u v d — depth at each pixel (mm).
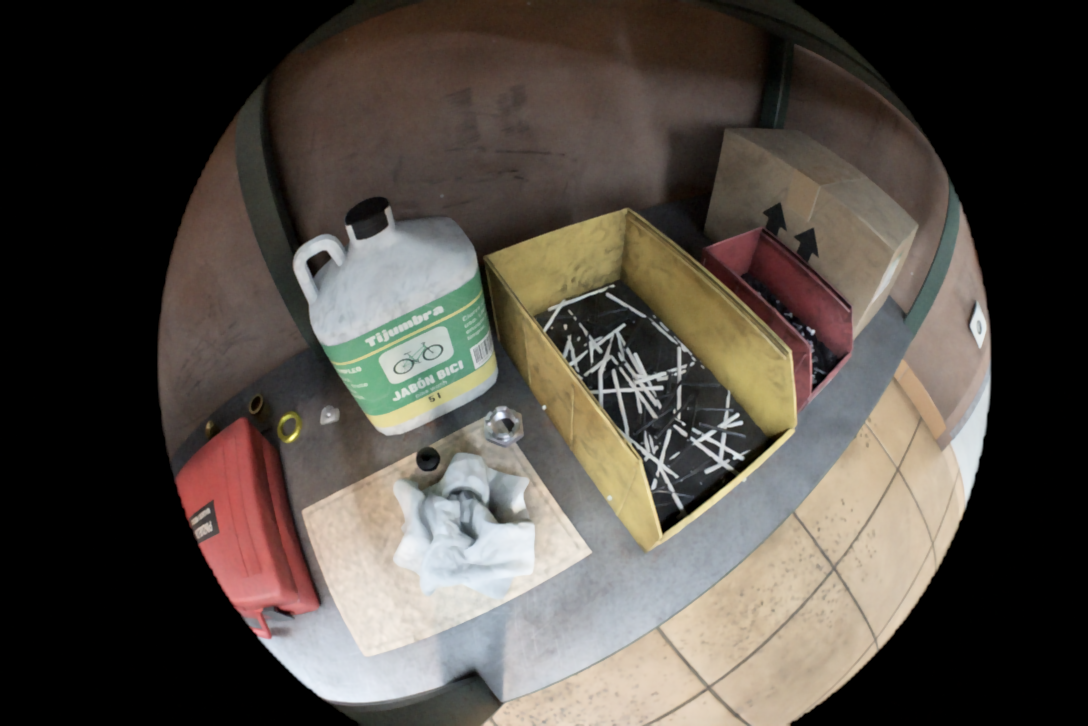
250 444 351
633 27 476
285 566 289
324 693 208
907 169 528
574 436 436
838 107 631
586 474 458
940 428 676
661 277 531
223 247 353
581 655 326
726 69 628
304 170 389
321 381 525
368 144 430
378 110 399
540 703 440
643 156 727
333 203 459
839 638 445
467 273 375
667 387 499
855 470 688
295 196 406
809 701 334
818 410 509
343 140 399
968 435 681
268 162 293
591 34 463
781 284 584
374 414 427
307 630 288
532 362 459
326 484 427
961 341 542
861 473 682
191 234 268
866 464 694
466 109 479
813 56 570
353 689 246
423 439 478
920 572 459
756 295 468
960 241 426
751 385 456
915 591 419
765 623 514
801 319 574
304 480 426
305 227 452
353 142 412
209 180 241
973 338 476
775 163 514
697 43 547
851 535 596
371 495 422
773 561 591
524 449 476
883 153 583
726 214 670
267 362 545
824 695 320
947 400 640
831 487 671
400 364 393
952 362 598
